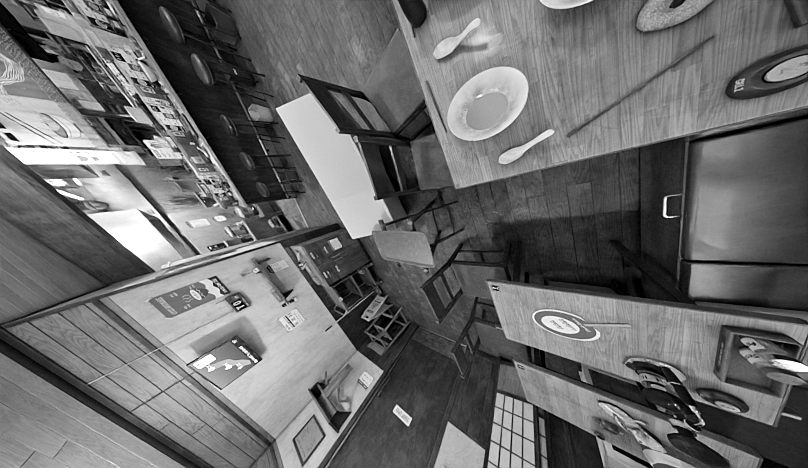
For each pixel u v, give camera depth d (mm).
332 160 978
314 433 1808
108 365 1234
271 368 1913
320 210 2972
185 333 1510
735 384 461
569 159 454
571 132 424
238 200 2487
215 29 1825
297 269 2269
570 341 710
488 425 1545
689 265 586
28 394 944
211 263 1688
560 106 419
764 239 482
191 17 1935
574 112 411
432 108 586
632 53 334
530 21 384
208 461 1496
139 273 2187
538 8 370
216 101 2218
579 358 724
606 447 883
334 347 2478
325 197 2645
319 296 2424
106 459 1020
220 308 1692
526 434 1332
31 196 1608
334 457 1623
